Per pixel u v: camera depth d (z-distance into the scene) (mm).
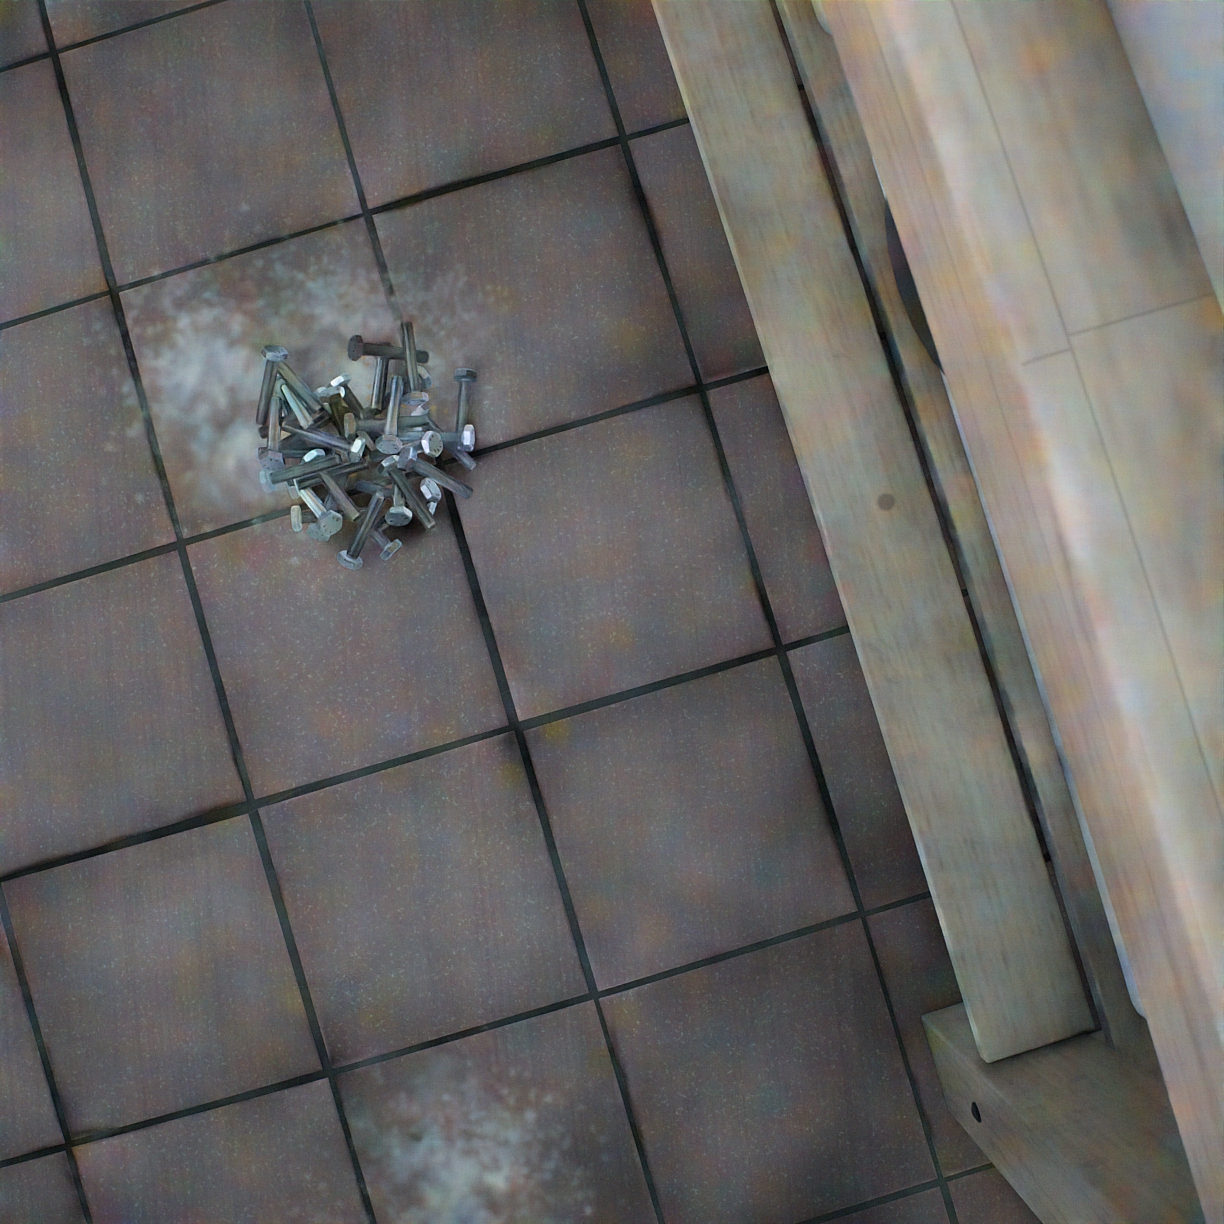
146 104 1239
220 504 1212
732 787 1193
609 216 1228
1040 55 308
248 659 1204
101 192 1234
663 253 1226
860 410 1011
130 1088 1178
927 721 995
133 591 1209
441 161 1233
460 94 1238
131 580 1210
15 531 1213
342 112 1238
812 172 1024
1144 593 299
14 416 1220
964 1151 1168
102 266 1231
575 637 1202
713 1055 1176
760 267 1019
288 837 1192
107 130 1238
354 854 1191
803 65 1032
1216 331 303
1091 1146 770
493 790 1194
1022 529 332
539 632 1202
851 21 344
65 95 1243
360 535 1182
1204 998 299
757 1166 1169
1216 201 285
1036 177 306
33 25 1246
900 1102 1172
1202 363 303
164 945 1187
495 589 1205
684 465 1212
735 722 1197
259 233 1230
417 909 1187
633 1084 1175
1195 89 278
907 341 1014
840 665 1199
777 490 1210
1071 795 982
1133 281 304
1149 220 305
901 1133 1170
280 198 1232
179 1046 1180
